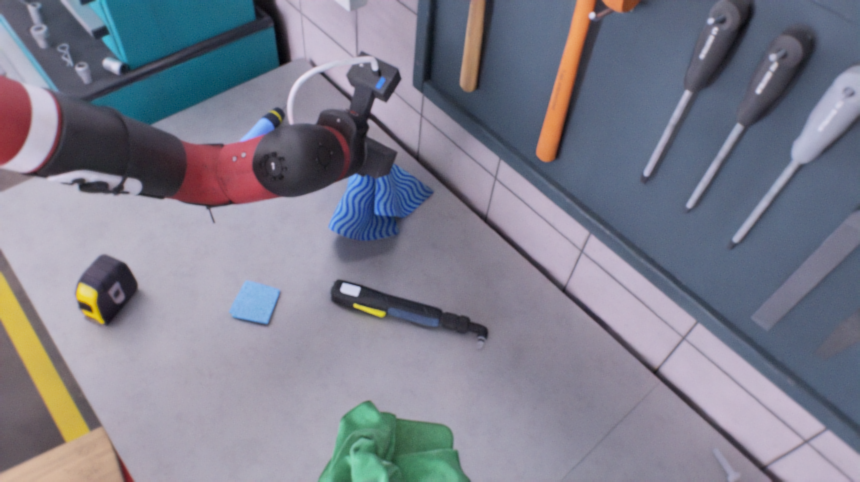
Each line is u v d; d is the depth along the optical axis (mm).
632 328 1032
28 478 974
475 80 978
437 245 1144
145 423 923
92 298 966
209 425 927
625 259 915
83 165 669
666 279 873
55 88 1262
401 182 1227
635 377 1011
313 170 809
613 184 878
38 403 1818
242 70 1441
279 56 1580
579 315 1073
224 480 882
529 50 874
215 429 924
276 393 961
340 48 1318
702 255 818
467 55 943
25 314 1983
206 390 958
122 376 964
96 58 1308
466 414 959
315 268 1100
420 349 1019
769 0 597
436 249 1139
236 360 990
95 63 1299
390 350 1015
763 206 687
